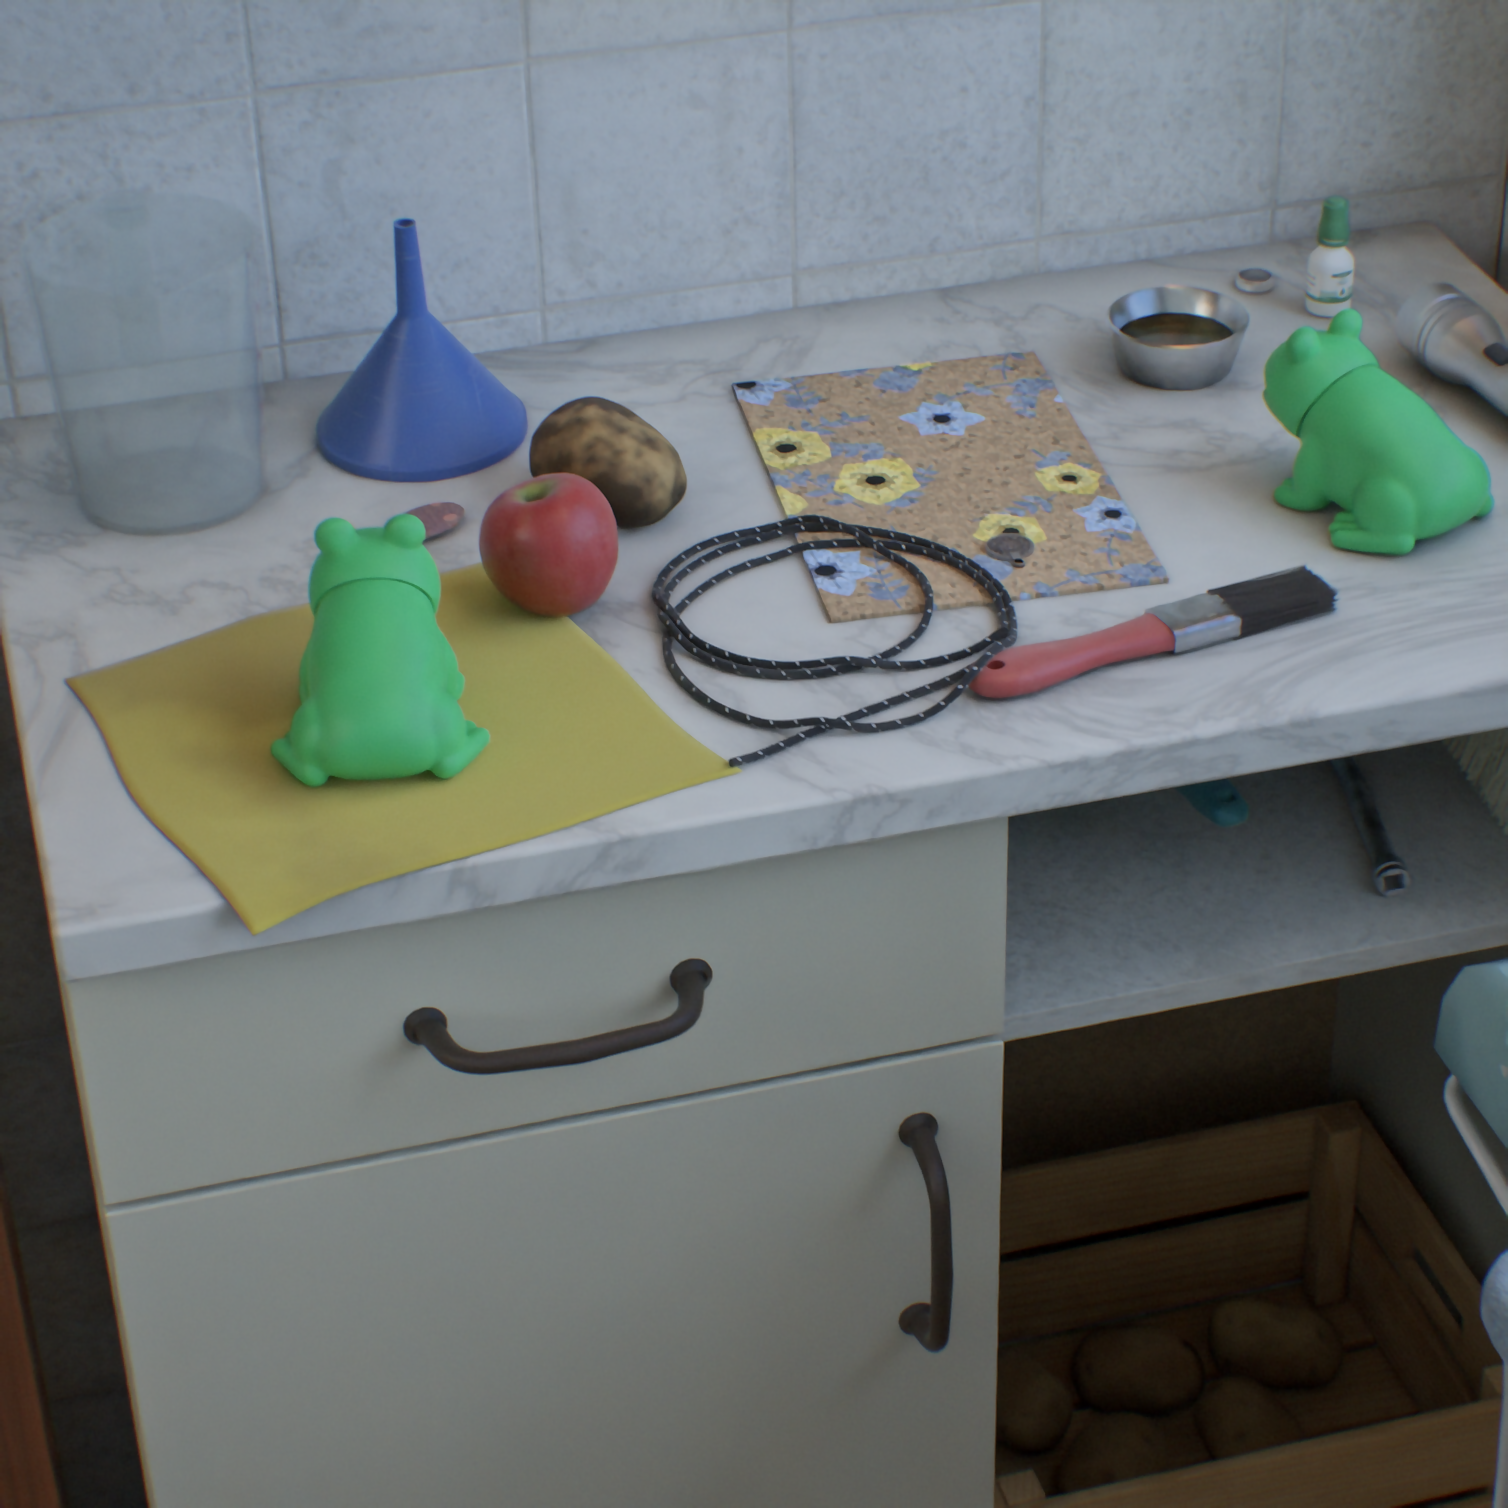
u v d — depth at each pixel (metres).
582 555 1.634
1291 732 1.586
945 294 1.974
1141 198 1.991
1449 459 1.699
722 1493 1.785
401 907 1.498
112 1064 1.530
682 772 1.549
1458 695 1.603
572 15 1.833
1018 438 1.815
